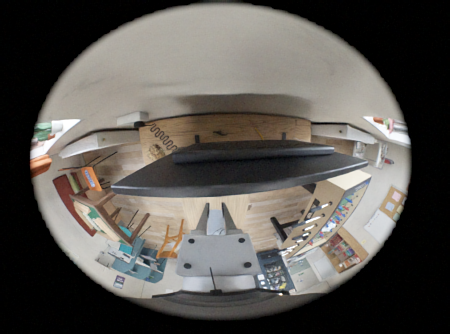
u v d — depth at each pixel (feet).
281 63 0.320
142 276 2.979
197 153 0.848
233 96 0.975
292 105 1.129
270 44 0.186
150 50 0.180
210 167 0.780
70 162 2.484
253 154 0.864
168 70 0.388
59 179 1.520
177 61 0.319
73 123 0.512
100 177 3.996
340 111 0.838
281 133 1.971
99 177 3.993
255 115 1.846
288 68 0.353
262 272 4.490
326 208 1.867
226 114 1.825
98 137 1.242
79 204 1.688
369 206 2.342
